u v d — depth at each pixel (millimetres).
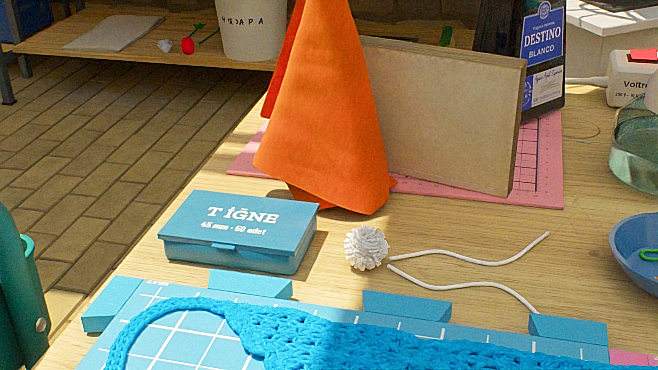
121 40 2646
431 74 549
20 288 461
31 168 2254
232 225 511
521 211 560
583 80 740
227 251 498
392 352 403
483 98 538
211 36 2716
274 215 521
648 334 438
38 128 2505
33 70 2992
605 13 884
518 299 469
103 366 405
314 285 486
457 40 2619
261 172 617
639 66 701
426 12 2894
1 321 472
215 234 502
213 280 470
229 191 596
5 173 2230
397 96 572
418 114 570
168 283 468
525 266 500
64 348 438
